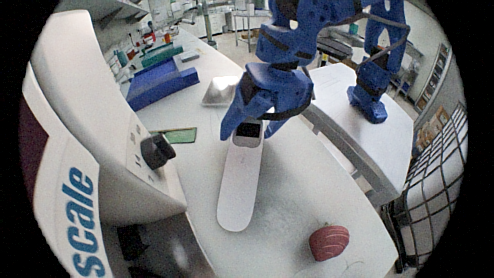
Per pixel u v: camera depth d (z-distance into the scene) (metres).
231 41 3.498
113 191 0.059
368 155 0.151
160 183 0.100
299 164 0.181
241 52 2.798
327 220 0.128
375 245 0.082
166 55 0.489
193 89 0.309
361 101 0.178
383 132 0.172
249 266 0.103
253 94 0.117
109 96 0.061
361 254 0.083
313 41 0.077
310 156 0.187
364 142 0.164
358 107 0.215
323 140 1.264
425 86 1.081
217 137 0.217
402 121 0.186
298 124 0.226
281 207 0.147
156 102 0.291
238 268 0.102
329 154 0.186
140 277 0.060
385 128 0.177
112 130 0.058
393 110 0.210
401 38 0.059
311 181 0.164
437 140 0.363
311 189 0.157
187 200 0.156
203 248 0.117
